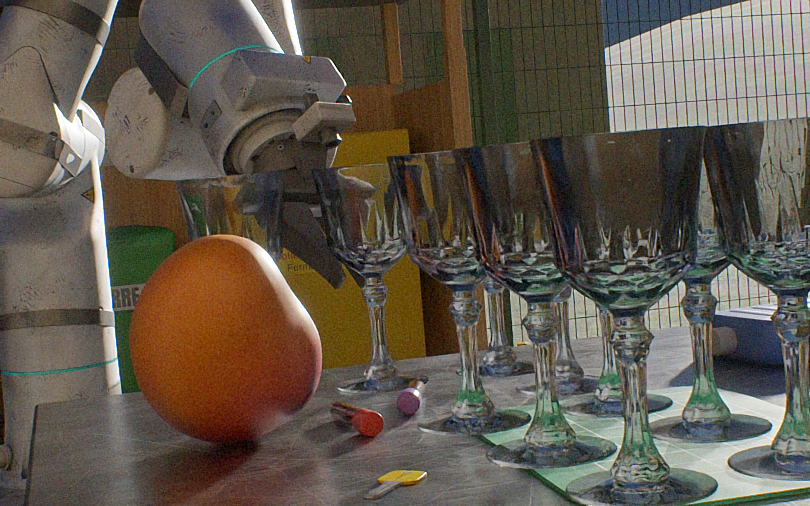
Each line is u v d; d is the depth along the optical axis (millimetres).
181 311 743
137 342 766
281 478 704
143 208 5370
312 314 4960
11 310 1348
